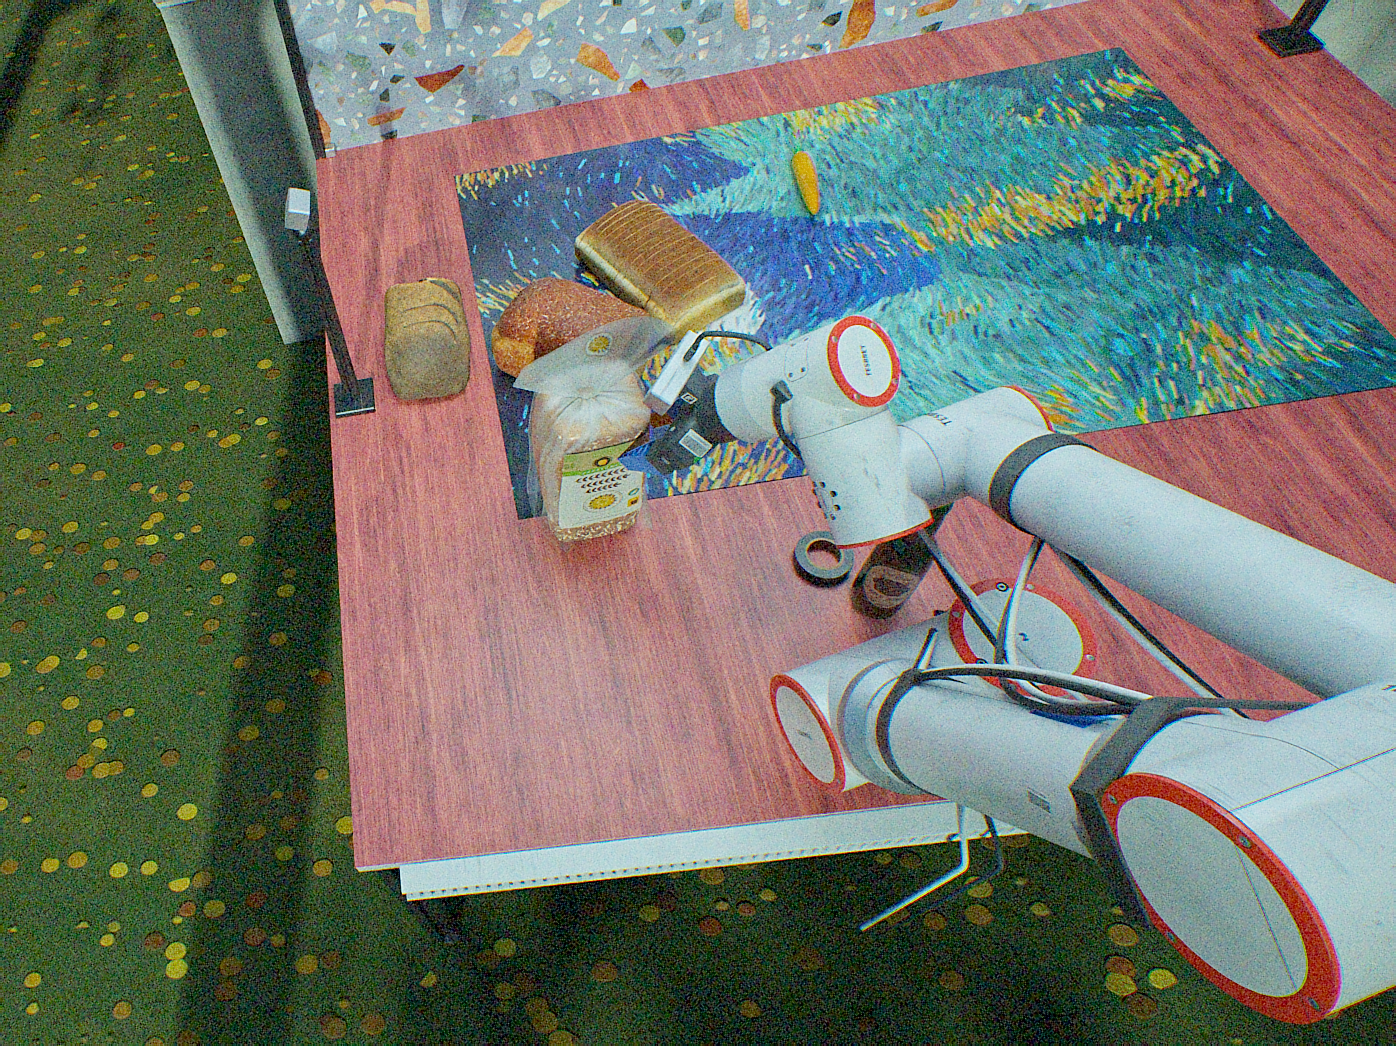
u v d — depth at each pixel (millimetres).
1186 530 609
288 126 1948
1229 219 1289
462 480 1289
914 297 1315
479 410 1349
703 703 1061
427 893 1027
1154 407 1155
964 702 685
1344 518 1042
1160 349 1198
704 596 1131
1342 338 1160
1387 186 1274
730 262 1413
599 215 1520
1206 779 445
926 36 1619
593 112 1670
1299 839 411
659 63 1639
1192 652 995
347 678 1159
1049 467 704
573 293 1248
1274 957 426
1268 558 567
